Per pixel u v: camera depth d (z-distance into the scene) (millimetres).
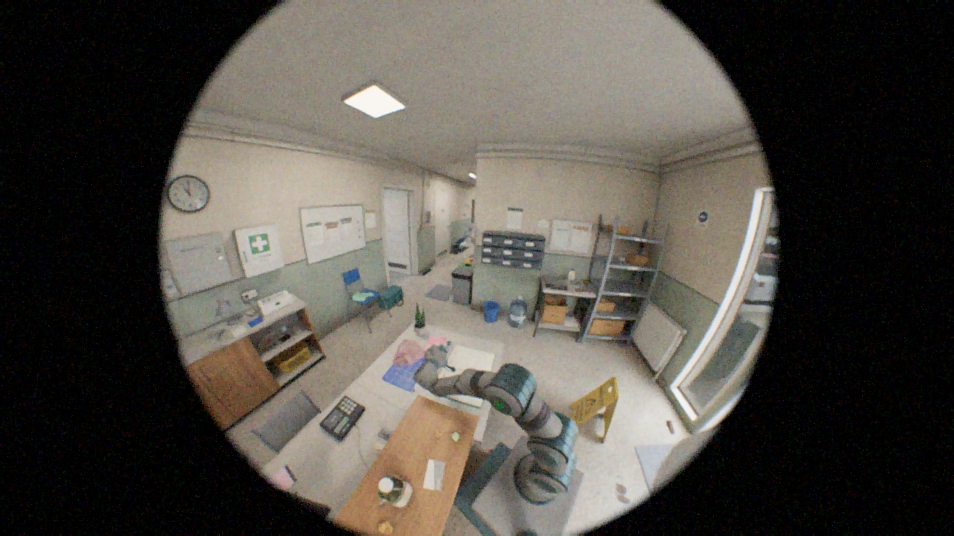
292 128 1148
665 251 1483
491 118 1463
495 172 2292
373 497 206
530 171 2144
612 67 559
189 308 514
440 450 371
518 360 1795
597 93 814
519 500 250
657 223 1652
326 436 436
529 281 2490
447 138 2044
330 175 1796
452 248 6295
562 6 327
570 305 2361
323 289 1868
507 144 2109
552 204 2154
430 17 429
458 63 743
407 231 3896
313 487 235
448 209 5586
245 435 474
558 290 1959
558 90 895
